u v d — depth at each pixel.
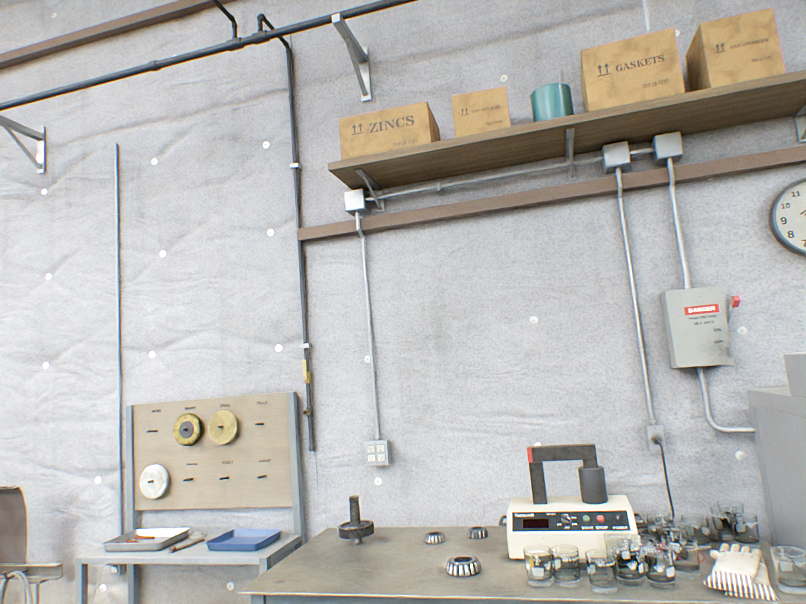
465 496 2.379
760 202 2.199
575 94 2.445
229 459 2.647
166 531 2.645
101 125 3.153
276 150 2.840
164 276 2.930
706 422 2.162
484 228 2.498
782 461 1.814
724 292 2.195
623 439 2.238
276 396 2.618
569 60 2.471
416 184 2.599
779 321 2.137
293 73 2.856
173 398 2.824
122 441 2.872
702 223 2.247
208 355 2.793
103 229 3.063
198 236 2.890
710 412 2.126
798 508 1.729
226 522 2.662
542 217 2.429
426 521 2.411
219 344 2.783
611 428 2.253
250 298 2.769
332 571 1.916
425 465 2.446
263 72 2.897
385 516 2.464
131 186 3.056
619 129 2.180
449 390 2.446
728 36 2.024
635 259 2.298
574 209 2.393
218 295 2.818
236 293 2.793
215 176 2.903
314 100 2.796
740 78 1.997
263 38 2.541
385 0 2.390
